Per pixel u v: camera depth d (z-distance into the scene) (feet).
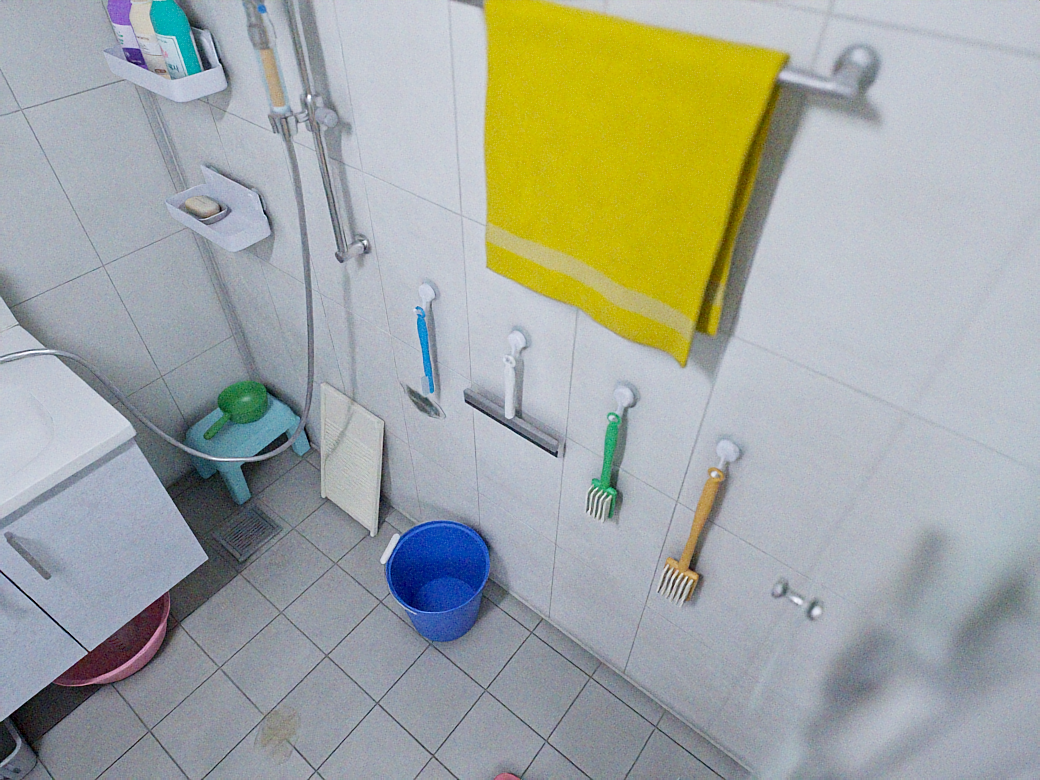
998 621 0.859
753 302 2.794
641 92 2.290
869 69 2.031
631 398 3.553
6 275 4.985
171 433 6.848
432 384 4.741
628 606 4.994
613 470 4.123
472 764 5.227
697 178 2.326
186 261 6.112
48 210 5.014
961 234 2.153
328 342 5.723
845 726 0.726
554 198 2.811
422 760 5.242
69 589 4.445
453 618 5.501
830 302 2.575
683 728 5.442
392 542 5.678
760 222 2.571
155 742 5.310
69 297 5.423
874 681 0.658
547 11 2.348
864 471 2.924
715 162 2.249
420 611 5.275
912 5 1.900
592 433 4.043
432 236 3.943
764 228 2.574
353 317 5.168
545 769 5.210
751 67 2.006
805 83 1.968
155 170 5.516
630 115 2.367
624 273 2.786
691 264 2.545
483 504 5.591
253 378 7.404
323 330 5.650
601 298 2.967
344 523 6.816
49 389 4.389
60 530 4.190
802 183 2.384
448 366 4.675
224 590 6.265
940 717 0.613
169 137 5.428
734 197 2.383
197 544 5.218
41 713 5.452
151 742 5.309
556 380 3.970
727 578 4.006
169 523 4.888
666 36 2.143
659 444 3.702
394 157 3.751
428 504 6.369
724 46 2.058
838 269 2.480
